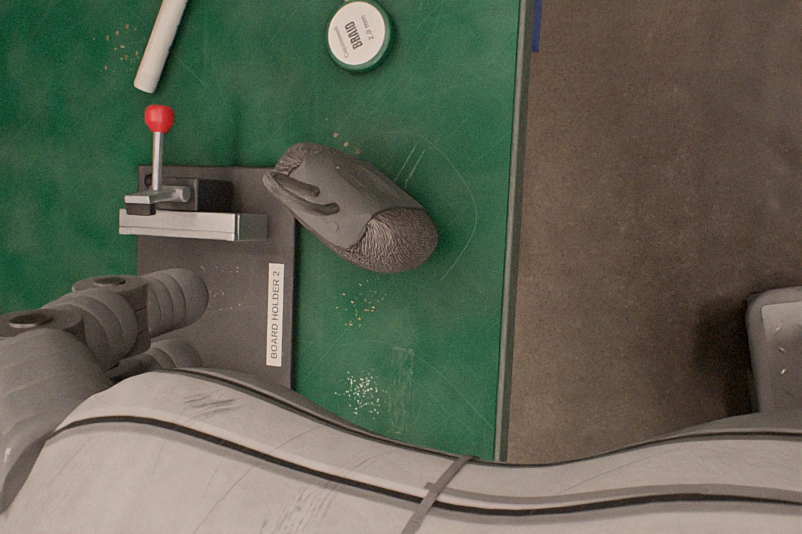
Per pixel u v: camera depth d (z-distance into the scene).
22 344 0.102
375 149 0.455
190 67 0.497
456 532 0.051
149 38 0.507
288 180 0.340
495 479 0.056
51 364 0.094
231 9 0.483
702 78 1.077
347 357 0.472
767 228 1.062
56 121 0.540
